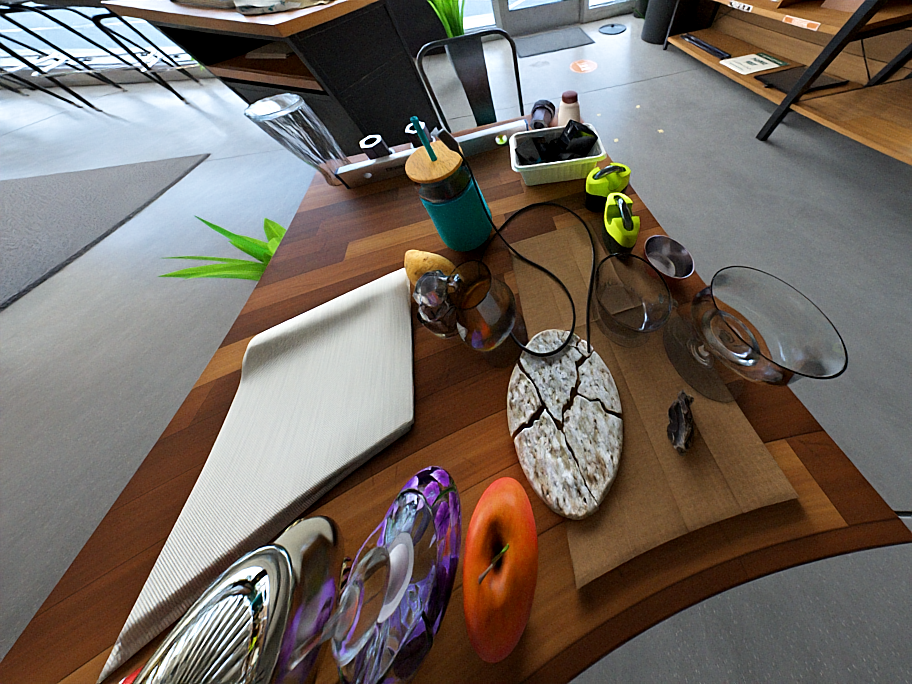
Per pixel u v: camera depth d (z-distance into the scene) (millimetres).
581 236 473
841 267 1109
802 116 1702
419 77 1725
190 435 372
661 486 290
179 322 1245
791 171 1429
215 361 419
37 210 1801
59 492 984
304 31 1117
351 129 1409
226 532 316
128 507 347
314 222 568
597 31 3051
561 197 543
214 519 323
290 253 522
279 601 231
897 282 1074
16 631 855
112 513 347
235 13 1122
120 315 1309
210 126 2349
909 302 1034
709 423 314
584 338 369
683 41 2347
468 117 2106
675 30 2516
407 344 389
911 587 726
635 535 276
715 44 2233
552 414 321
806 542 279
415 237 513
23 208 1823
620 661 678
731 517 284
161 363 1152
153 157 2098
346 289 459
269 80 1308
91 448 1031
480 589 239
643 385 334
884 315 1009
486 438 322
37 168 2101
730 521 283
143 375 1137
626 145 1687
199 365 1122
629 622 260
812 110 1368
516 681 254
